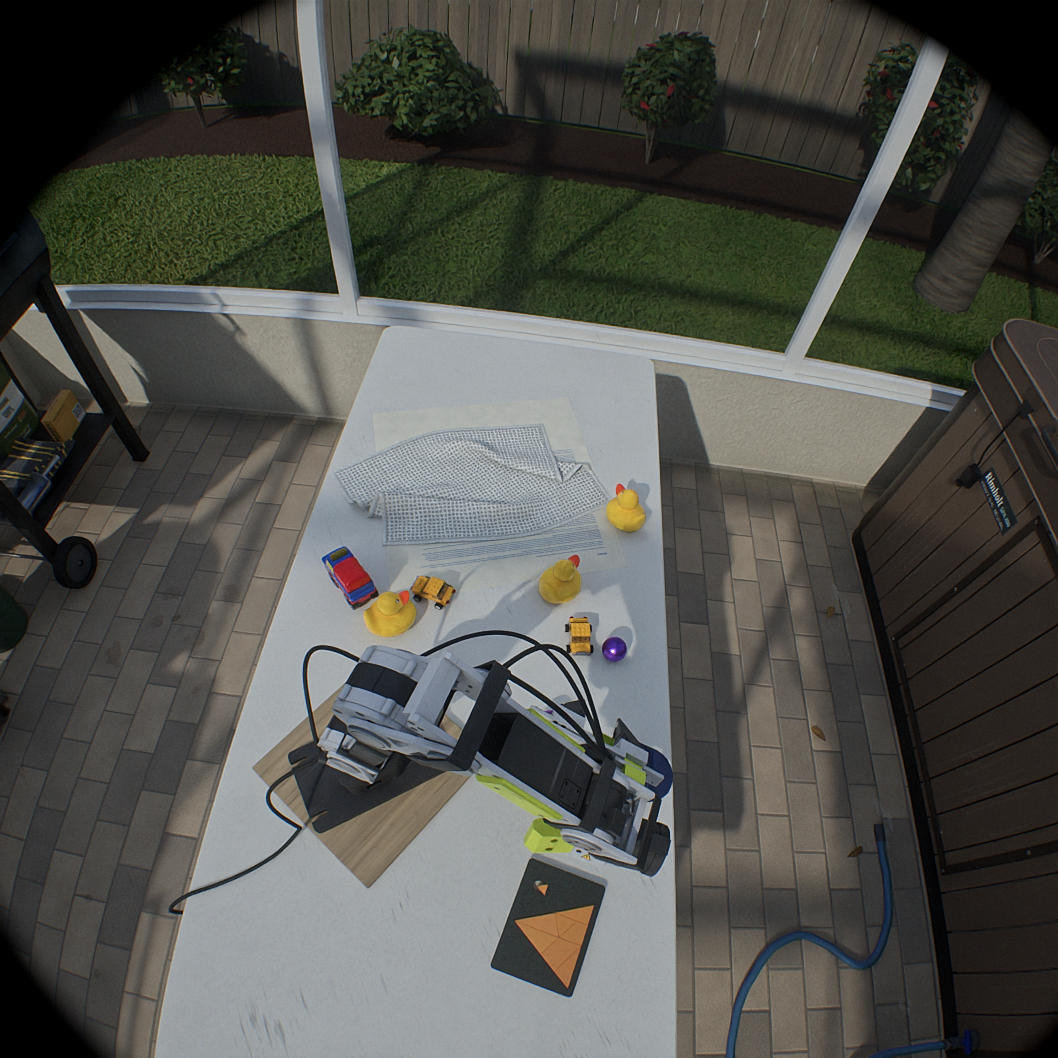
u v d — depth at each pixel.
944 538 1.642
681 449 2.245
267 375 2.026
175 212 2.917
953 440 1.630
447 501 1.090
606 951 0.747
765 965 1.390
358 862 0.761
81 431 1.732
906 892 1.517
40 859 1.286
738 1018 1.302
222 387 2.077
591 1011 0.707
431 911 0.749
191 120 3.723
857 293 3.194
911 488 1.823
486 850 0.799
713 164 3.998
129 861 1.330
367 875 0.754
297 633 0.935
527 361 1.363
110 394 1.750
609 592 1.048
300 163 3.351
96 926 1.235
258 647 1.680
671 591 1.958
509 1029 0.685
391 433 1.190
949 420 1.656
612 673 0.964
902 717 1.757
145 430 2.068
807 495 2.277
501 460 1.164
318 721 0.855
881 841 1.569
